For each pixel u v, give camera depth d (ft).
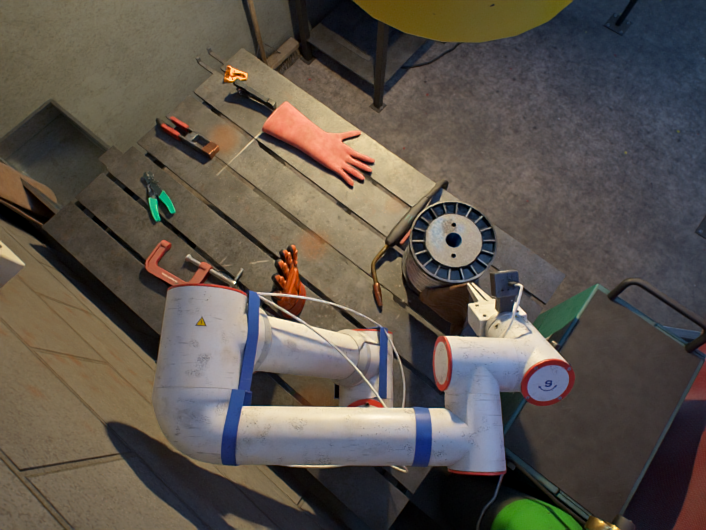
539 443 3.866
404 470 3.320
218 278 4.008
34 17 4.541
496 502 3.690
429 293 3.576
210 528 1.962
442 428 2.025
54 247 5.045
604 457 3.835
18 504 1.235
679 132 7.767
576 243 7.120
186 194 4.262
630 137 7.730
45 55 4.854
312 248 4.100
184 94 6.818
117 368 2.944
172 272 4.023
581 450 3.851
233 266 4.044
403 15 1.538
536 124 7.799
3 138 4.779
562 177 7.482
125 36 5.462
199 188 4.283
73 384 2.203
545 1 1.537
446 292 3.357
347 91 7.988
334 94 7.966
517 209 7.295
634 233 7.179
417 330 3.875
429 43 8.330
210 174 4.330
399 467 3.539
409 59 8.213
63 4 4.683
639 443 3.871
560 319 4.637
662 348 4.124
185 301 2.079
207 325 2.055
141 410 2.597
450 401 2.126
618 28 8.443
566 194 7.385
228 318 2.120
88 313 3.623
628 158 7.602
